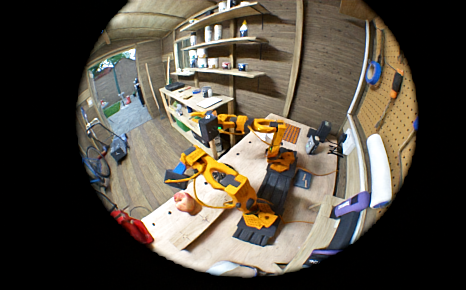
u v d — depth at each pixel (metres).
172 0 0.460
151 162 1.268
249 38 0.593
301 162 0.547
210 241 0.197
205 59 1.027
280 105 0.982
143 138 1.671
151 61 1.735
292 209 0.327
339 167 0.519
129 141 1.511
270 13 0.593
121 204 0.459
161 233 0.160
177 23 1.085
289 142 0.687
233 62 0.996
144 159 1.275
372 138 0.194
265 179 0.432
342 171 0.452
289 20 0.561
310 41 0.579
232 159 0.567
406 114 0.074
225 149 1.576
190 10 0.771
